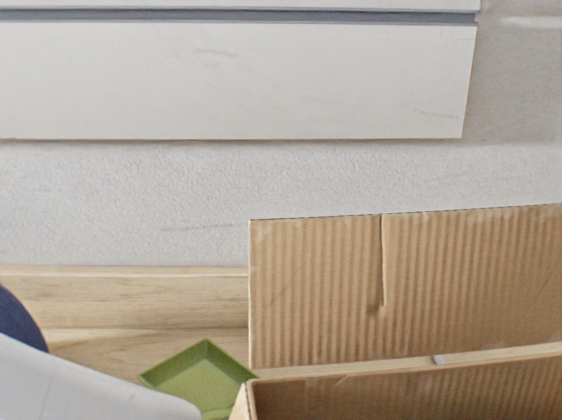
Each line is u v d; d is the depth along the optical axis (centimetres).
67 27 72.6
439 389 65.0
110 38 73.5
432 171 85.3
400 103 79.4
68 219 83.0
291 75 77.0
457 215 61.2
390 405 64.9
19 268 83.4
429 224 61.0
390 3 75.1
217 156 81.8
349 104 78.9
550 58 81.5
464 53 78.0
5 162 79.5
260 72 76.5
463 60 78.3
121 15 74.1
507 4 78.5
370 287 61.5
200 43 74.7
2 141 78.6
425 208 87.2
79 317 85.6
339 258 60.5
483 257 62.5
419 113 80.1
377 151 83.6
